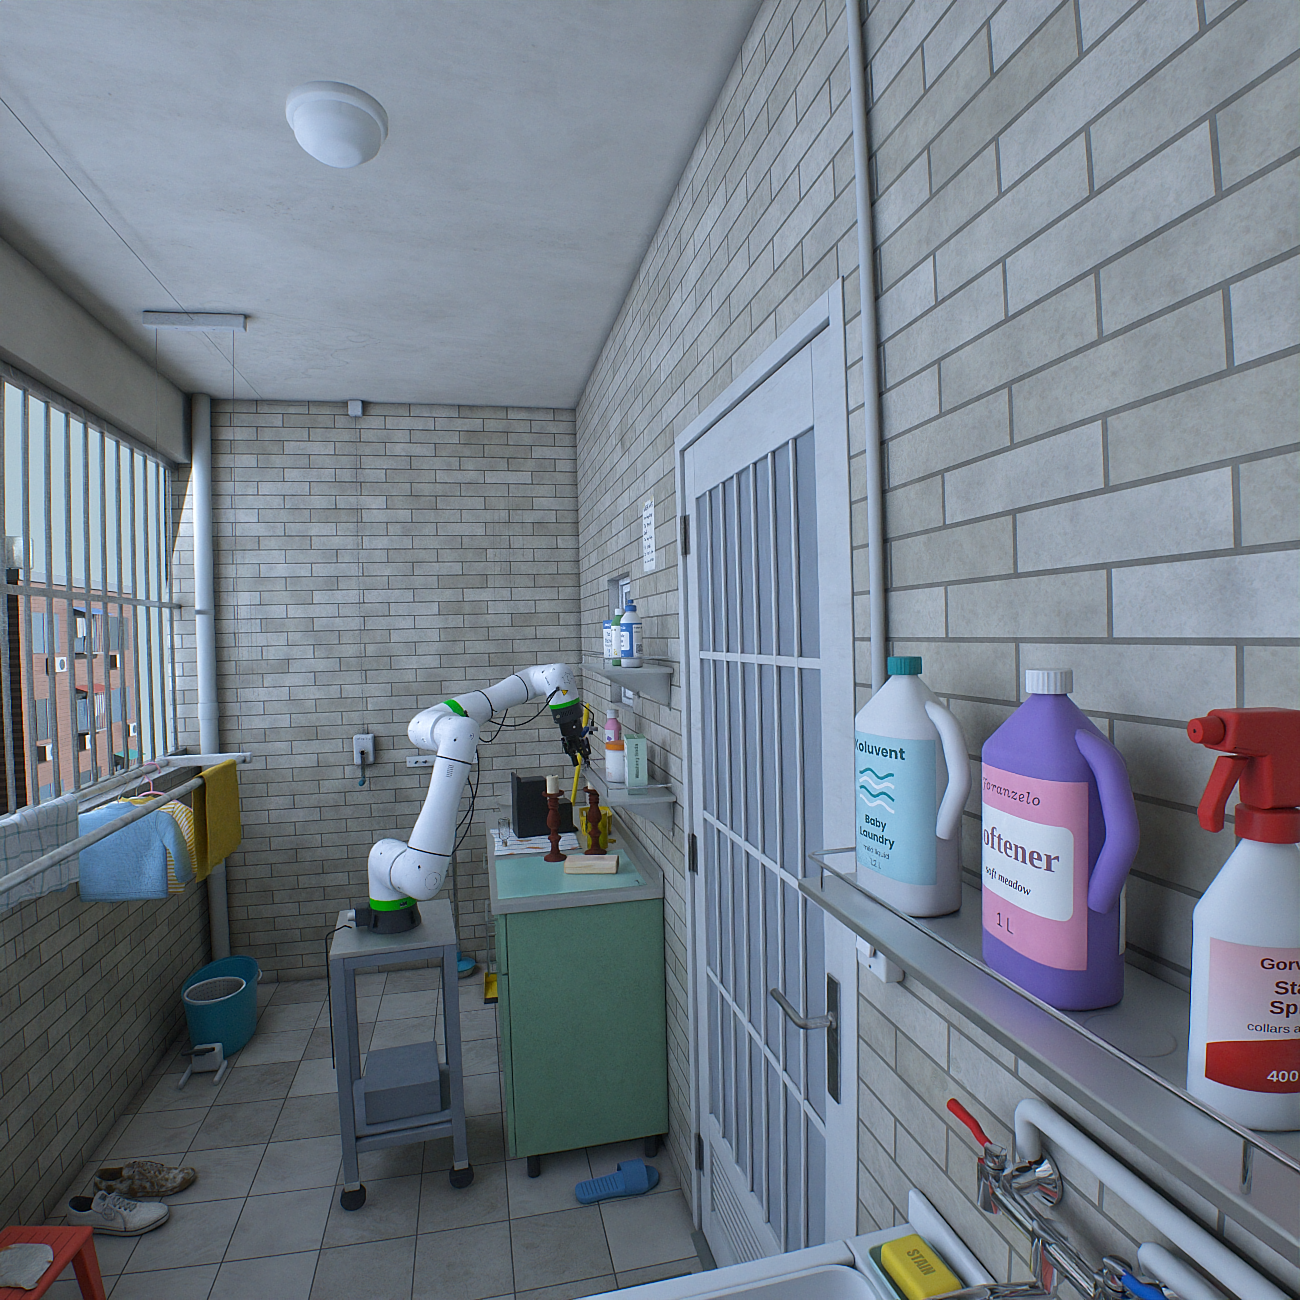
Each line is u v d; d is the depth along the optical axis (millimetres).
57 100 1426
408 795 3596
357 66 1408
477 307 2544
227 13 1253
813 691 1237
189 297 2356
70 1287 1714
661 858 2234
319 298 2420
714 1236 1822
